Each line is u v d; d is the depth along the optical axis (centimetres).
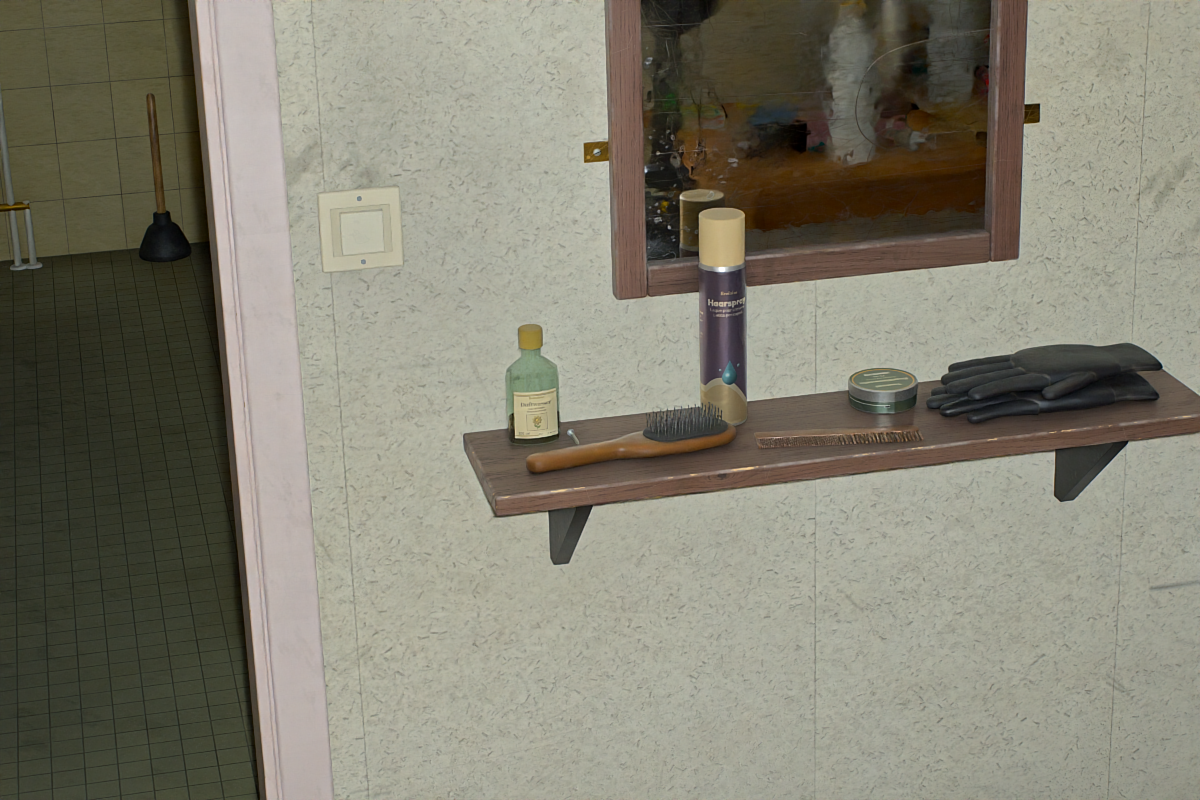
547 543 262.2
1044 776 288.6
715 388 252.9
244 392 248.0
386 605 260.2
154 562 434.9
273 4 235.2
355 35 238.2
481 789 270.8
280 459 250.3
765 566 269.7
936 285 262.8
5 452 488.8
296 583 255.5
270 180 239.9
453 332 251.3
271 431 249.0
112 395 519.0
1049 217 263.2
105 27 602.8
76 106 607.8
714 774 277.4
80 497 465.0
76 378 530.0
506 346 253.3
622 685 270.5
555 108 245.6
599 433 253.8
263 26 234.5
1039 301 266.5
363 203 243.4
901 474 269.8
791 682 275.7
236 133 237.5
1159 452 276.8
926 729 282.2
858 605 274.3
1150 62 259.7
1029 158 260.2
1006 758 286.3
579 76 245.1
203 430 497.4
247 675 391.3
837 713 278.6
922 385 264.7
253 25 234.3
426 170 244.6
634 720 272.4
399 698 264.4
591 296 253.6
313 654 258.8
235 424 248.9
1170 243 267.9
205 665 395.2
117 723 376.9
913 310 263.1
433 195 245.7
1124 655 285.3
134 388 522.8
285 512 252.4
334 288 246.6
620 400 258.5
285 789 263.6
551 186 248.4
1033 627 280.9
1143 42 258.7
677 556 266.6
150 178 618.6
